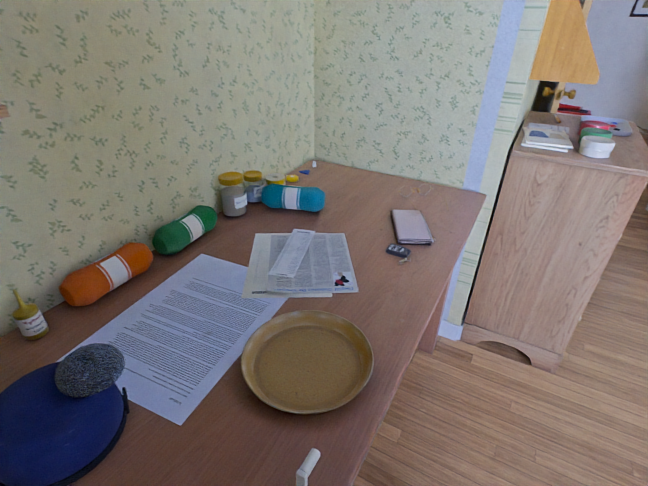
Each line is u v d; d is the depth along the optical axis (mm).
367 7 1338
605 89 3868
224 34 1090
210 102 1113
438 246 1082
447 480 1274
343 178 1504
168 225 1008
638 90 3750
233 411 635
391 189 1418
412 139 1476
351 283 932
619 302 2061
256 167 1384
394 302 874
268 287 907
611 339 1828
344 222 1197
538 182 1339
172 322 811
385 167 1586
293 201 1217
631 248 2530
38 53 715
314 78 1557
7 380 682
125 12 833
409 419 1461
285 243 1085
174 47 961
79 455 528
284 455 574
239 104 1220
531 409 1504
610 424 1453
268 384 673
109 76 840
